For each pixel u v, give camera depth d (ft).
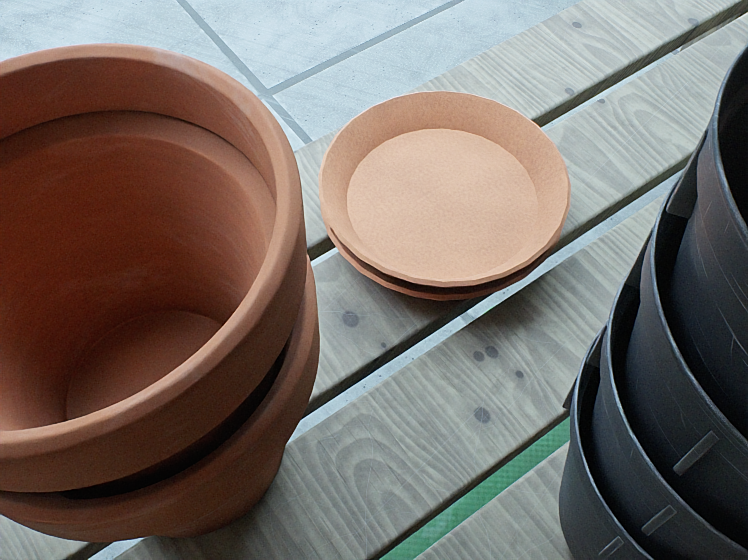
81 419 0.628
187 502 0.821
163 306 1.178
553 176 1.478
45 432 0.618
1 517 1.238
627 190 1.596
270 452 0.893
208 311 1.166
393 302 1.454
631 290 0.879
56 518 0.781
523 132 1.540
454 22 3.180
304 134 2.849
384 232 1.462
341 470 1.277
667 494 0.714
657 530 0.824
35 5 3.271
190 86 0.869
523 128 1.539
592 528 0.985
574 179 1.614
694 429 0.648
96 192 1.002
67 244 1.035
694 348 0.638
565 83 1.771
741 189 0.756
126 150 0.961
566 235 1.541
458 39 3.121
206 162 0.931
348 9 3.232
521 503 1.243
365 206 1.497
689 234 0.635
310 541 1.214
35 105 0.904
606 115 1.714
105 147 0.956
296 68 3.040
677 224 0.759
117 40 3.139
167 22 3.196
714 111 0.549
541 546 1.206
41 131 0.935
